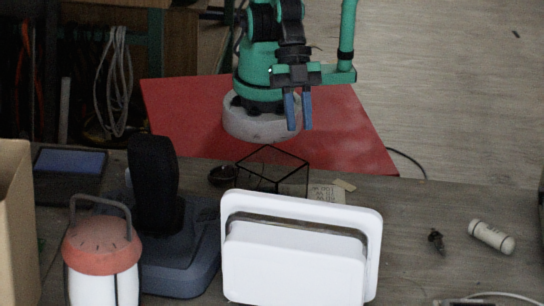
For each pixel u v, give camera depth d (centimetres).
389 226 178.3
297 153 212.7
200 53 388.3
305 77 188.2
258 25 206.7
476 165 375.5
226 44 398.9
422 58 436.4
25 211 149.2
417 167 373.0
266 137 214.3
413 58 436.0
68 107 271.4
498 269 170.3
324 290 155.7
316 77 190.4
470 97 412.9
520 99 413.3
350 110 226.6
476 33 456.2
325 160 211.1
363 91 413.2
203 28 404.0
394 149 380.4
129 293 144.7
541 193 177.6
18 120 288.8
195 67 356.1
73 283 143.7
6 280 143.6
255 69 210.4
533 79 426.3
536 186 366.6
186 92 229.8
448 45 446.4
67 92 268.8
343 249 152.8
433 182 189.0
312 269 153.8
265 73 210.5
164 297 162.0
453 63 434.1
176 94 229.0
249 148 213.5
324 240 154.1
